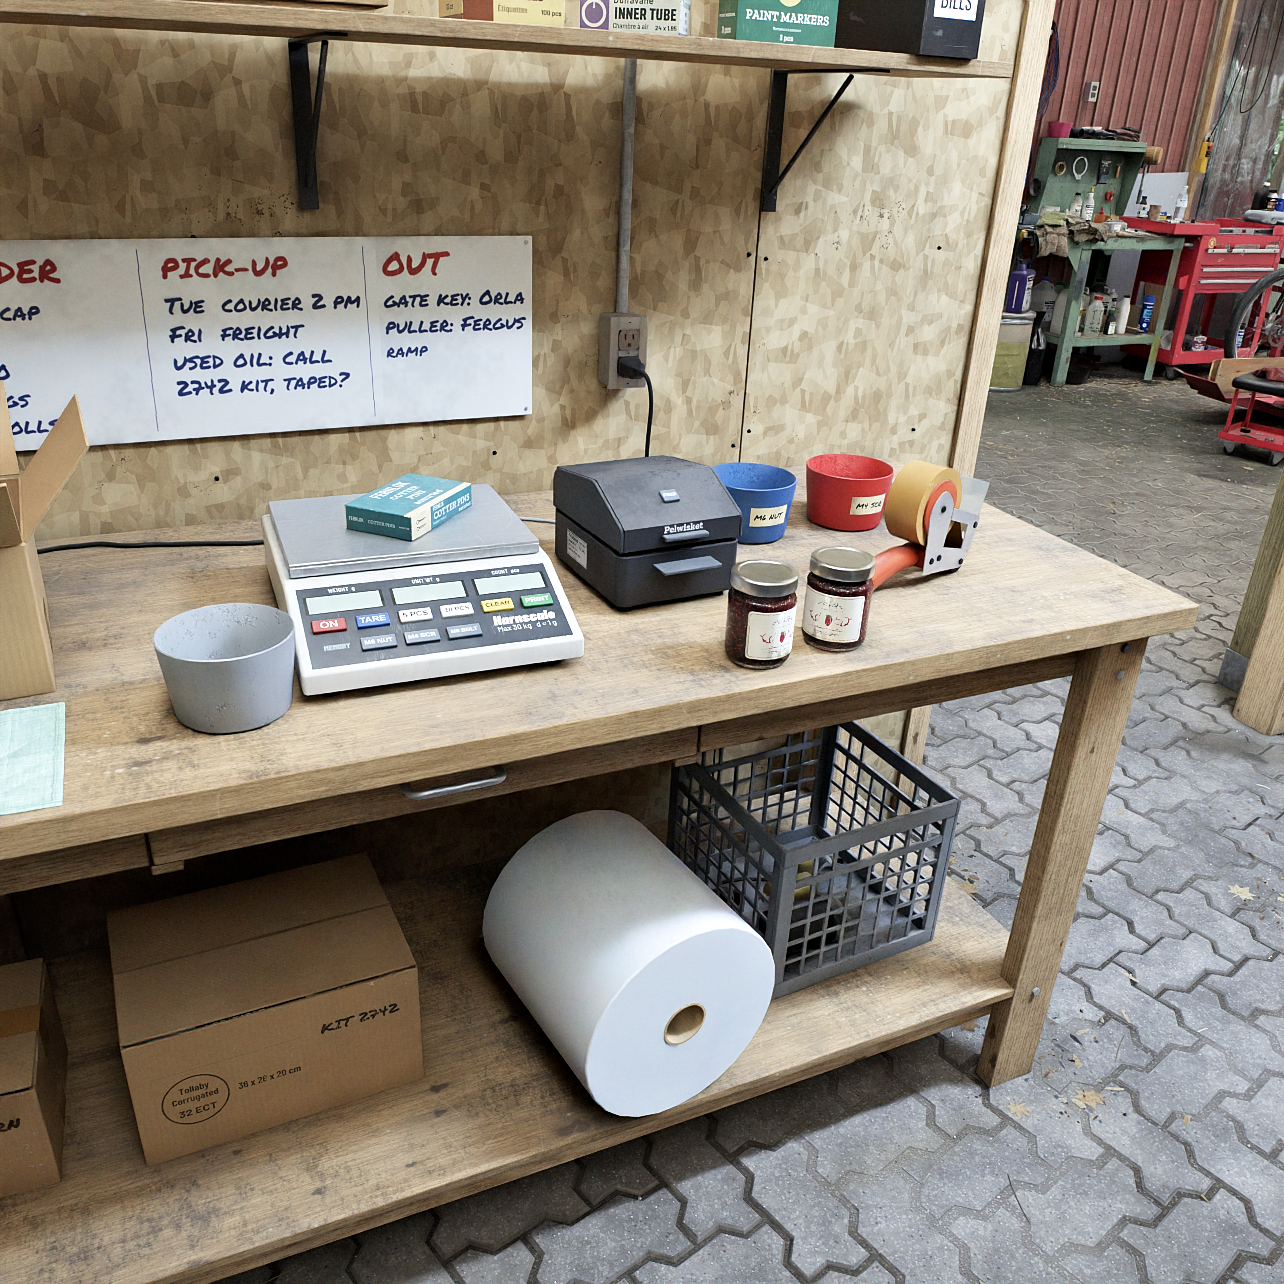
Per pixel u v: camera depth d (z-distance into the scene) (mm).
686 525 1340
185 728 1071
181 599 1338
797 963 1766
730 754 2184
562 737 1120
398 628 1167
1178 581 3947
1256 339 7289
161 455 1517
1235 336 5905
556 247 1625
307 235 1479
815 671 1239
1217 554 4220
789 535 1632
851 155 1759
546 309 1658
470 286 1588
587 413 1756
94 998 1637
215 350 1482
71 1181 1360
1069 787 1577
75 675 1156
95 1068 1520
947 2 1401
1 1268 1253
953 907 1918
